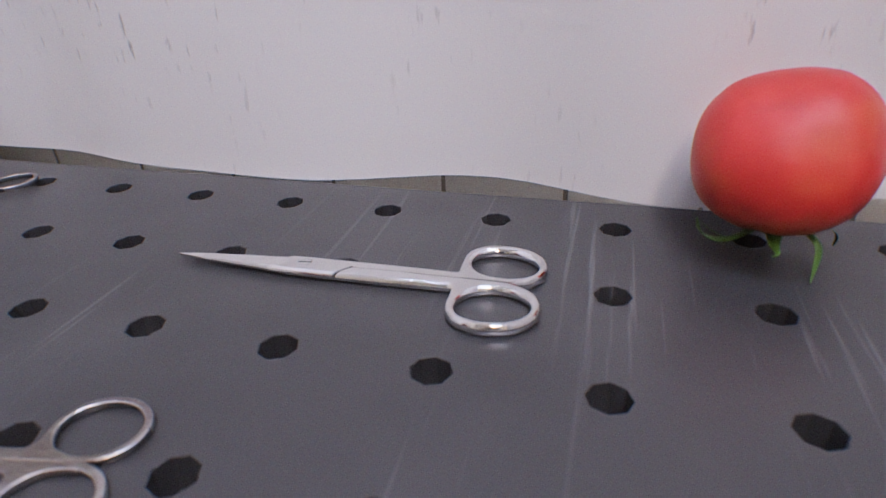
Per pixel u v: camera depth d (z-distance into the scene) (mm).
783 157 181
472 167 301
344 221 262
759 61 229
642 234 239
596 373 168
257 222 265
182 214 277
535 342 181
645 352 175
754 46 226
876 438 143
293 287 215
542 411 156
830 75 186
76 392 170
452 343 182
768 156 183
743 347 175
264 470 143
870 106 179
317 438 151
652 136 249
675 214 253
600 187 271
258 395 166
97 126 345
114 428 157
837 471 135
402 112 290
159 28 292
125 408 164
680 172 252
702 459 140
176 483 151
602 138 260
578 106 260
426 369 179
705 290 202
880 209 445
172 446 151
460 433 150
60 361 183
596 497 132
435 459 143
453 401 160
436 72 281
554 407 157
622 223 248
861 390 157
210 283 220
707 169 200
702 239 233
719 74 232
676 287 204
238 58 286
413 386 166
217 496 137
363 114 290
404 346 182
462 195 281
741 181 190
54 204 294
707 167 200
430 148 299
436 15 268
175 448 150
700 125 207
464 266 214
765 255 220
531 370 170
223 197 292
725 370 166
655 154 252
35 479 142
